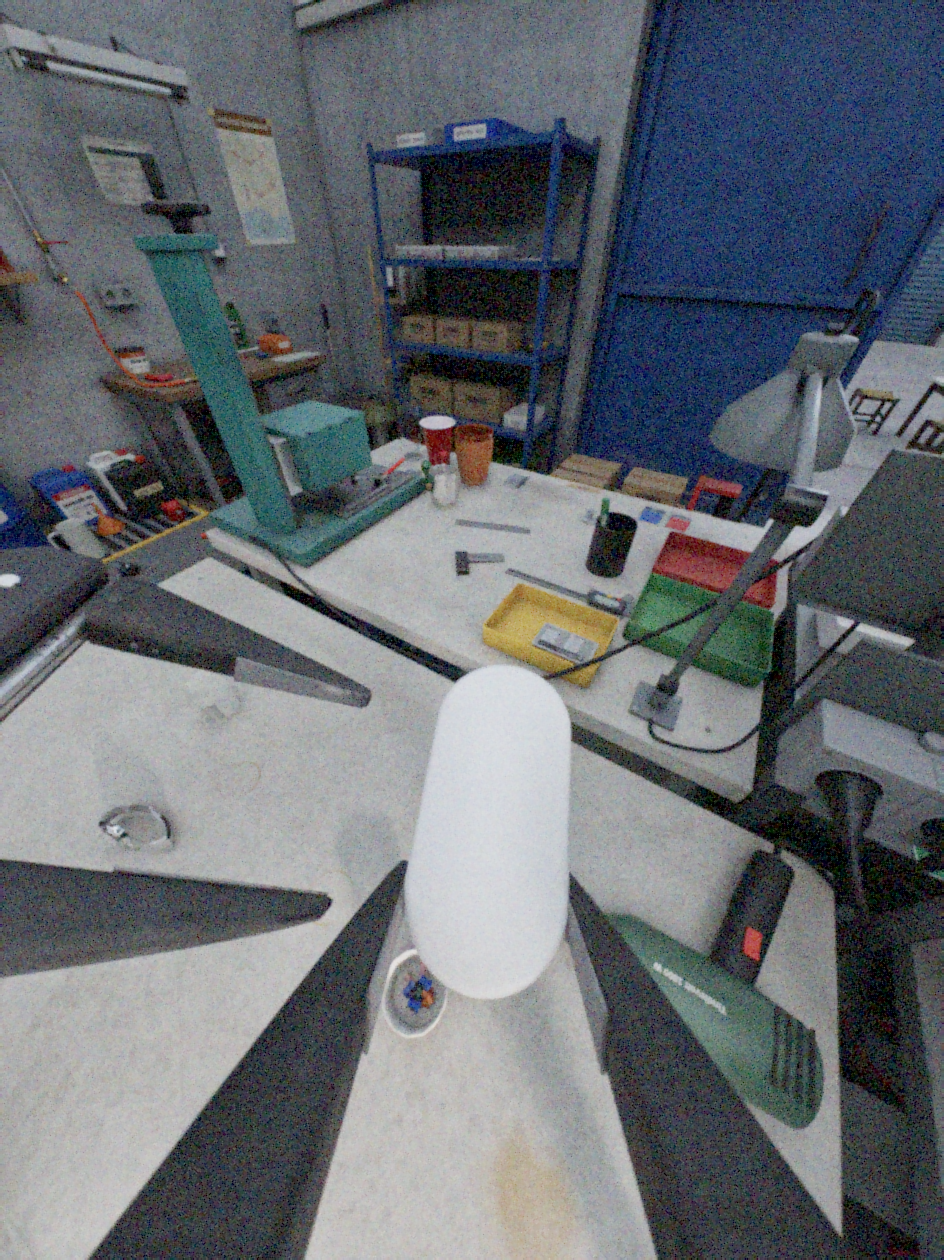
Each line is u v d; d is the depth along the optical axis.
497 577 0.751
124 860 0.449
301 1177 0.061
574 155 1.715
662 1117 0.071
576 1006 0.364
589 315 2.132
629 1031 0.087
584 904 0.132
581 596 0.705
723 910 0.417
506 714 0.161
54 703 0.603
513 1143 0.306
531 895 0.129
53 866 0.099
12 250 1.547
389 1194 0.289
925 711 0.298
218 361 0.575
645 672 0.586
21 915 0.090
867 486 0.268
